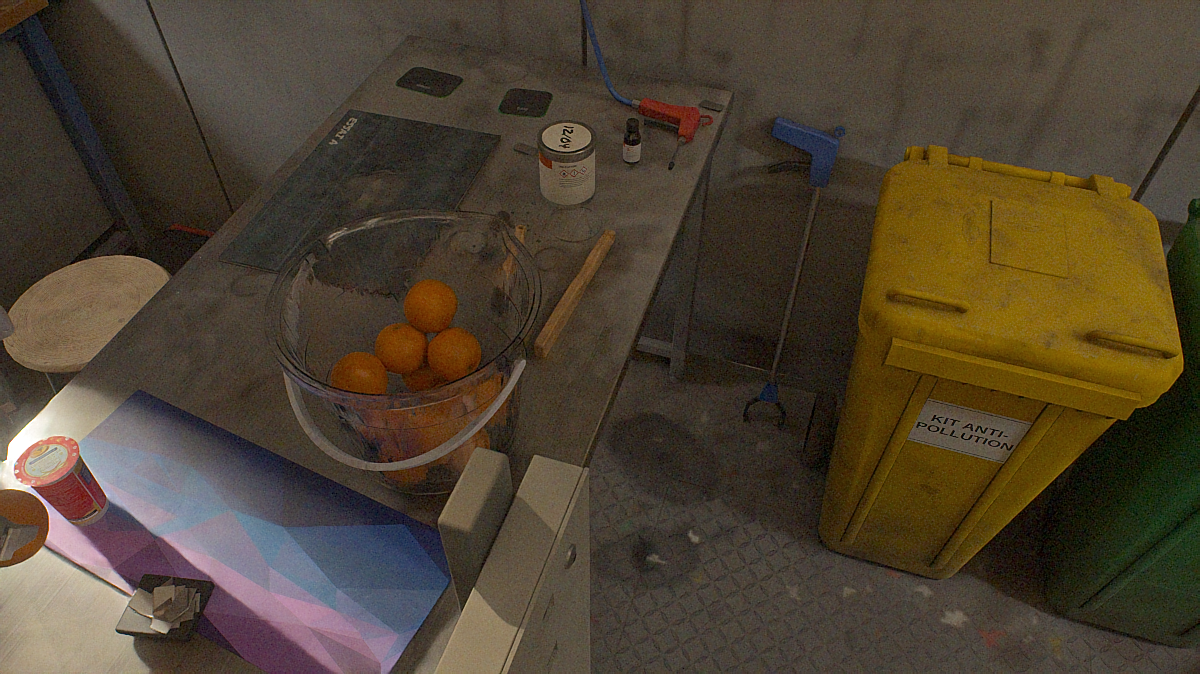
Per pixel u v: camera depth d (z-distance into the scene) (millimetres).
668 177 1547
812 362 2279
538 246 1416
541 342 1228
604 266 1383
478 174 1548
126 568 1012
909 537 1846
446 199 1485
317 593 992
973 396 1426
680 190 1521
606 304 1324
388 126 1636
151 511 1065
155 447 1131
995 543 2049
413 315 1080
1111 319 1293
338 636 957
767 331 2249
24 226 2282
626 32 1762
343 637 956
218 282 1352
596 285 1353
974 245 1398
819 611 1929
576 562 304
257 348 1257
